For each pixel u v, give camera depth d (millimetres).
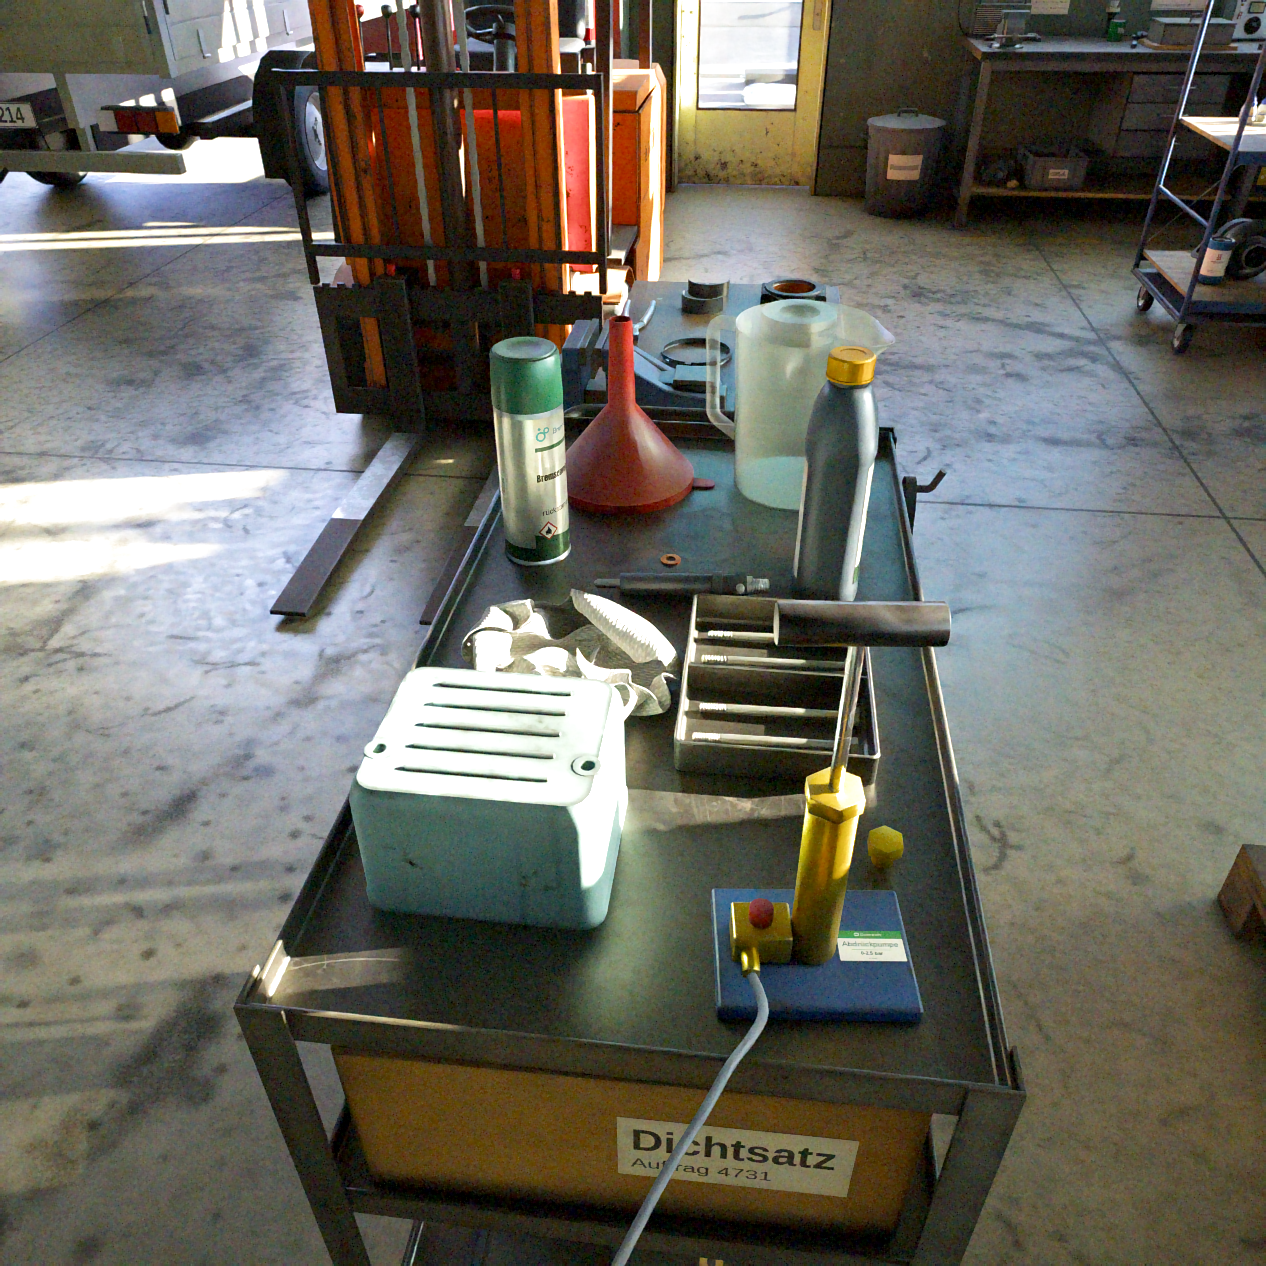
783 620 476
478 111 3090
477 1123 664
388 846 629
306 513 3142
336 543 2891
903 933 634
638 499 1086
